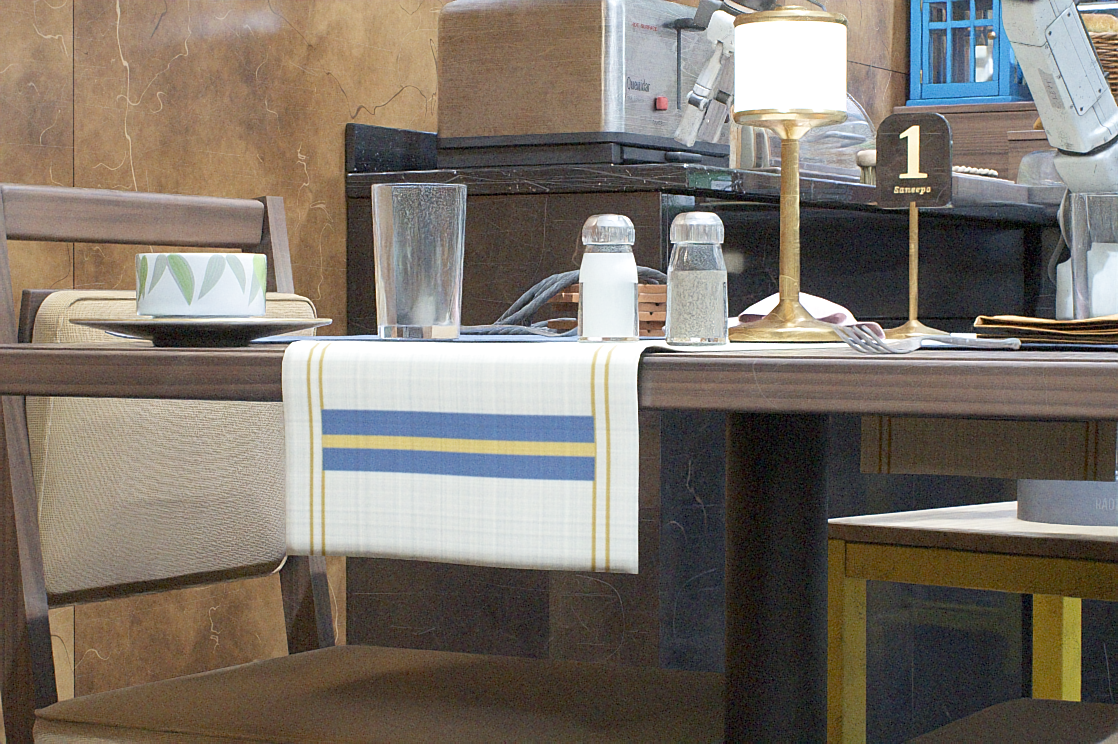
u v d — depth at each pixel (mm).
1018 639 3981
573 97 2959
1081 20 2342
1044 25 2306
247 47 2914
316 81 3036
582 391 1445
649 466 2899
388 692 1974
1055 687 2696
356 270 3086
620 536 1438
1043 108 2377
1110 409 1308
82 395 1633
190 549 2175
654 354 1437
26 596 1977
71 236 2093
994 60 4562
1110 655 3971
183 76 2811
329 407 1530
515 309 2331
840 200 3250
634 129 2967
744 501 1863
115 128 2710
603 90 2939
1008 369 1334
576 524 1451
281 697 1959
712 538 3014
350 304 3091
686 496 2952
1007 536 2283
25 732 1976
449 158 3053
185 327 1653
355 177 3080
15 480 1984
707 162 3128
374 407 1514
